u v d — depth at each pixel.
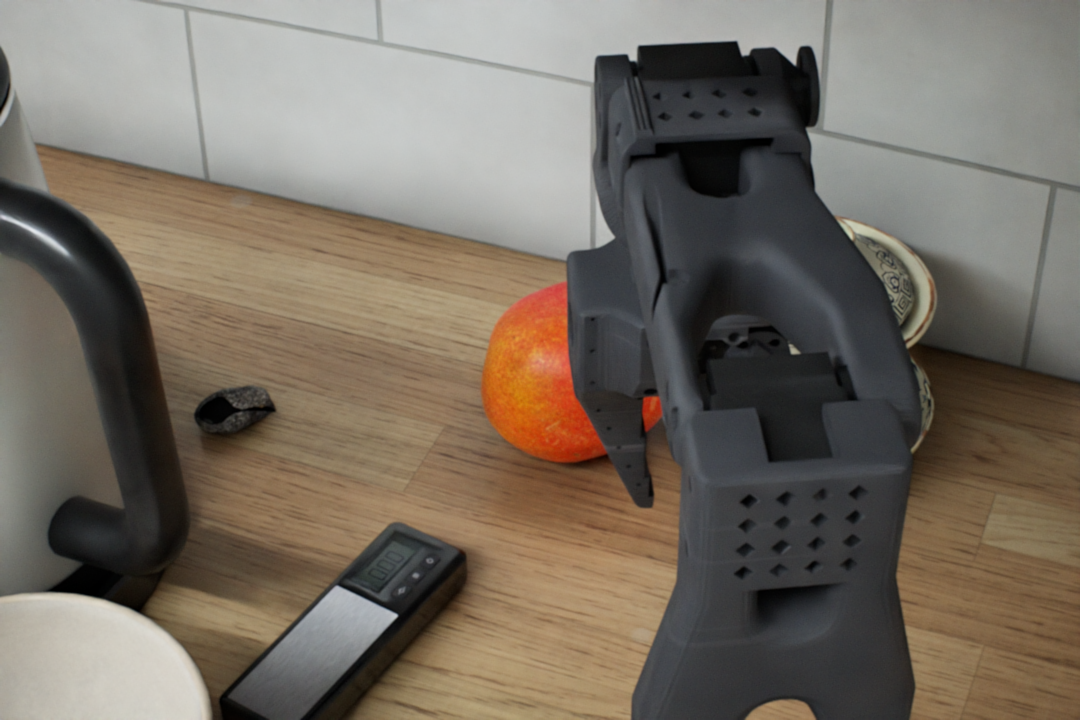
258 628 0.775
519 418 0.808
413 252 0.955
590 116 0.889
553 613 0.780
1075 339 0.864
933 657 0.759
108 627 0.706
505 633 0.772
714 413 0.467
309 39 0.921
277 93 0.948
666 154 0.558
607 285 0.630
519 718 0.740
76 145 1.019
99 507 0.729
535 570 0.798
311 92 0.940
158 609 0.783
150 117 0.988
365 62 0.917
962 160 0.831
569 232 0.934
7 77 0.677
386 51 0.909
